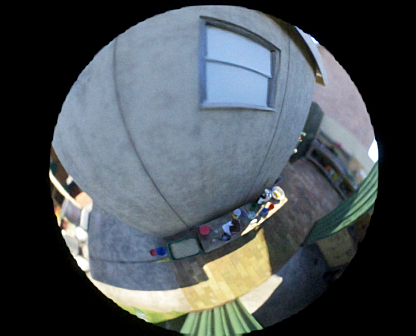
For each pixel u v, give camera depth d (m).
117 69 0.085
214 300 0.534
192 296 0.570
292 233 1.208
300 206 1.579
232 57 0.235
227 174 0.730
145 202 0.545
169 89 0.242
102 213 1.204
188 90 0.274
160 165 0.435
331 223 0.623
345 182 1.418
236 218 1.027
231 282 0.772
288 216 1.469
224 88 0.349
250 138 0.580
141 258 0.879
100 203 0.340
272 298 0.395
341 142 1.395
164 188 0.545
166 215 0.763
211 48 0.186
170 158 0.438
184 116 0.340
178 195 0.646
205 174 0.623
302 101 0.522
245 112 0.436
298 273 0.595
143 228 0.768
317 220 1.148
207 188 0.739
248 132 0.539
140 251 0.964
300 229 1.219
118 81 0.121
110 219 1.189
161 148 0.384
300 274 0.560
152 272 0.755
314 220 1.259
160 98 0.250
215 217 1.357
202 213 1.040
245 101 0.427
